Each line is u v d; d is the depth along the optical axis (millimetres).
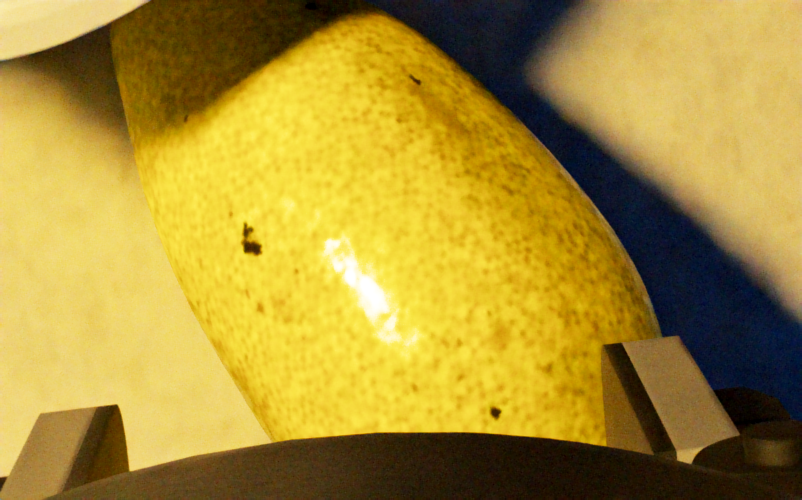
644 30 365
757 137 376
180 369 334
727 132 373
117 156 327
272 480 63
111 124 326
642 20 364
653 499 63
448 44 349
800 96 379
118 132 327
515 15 354
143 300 330
